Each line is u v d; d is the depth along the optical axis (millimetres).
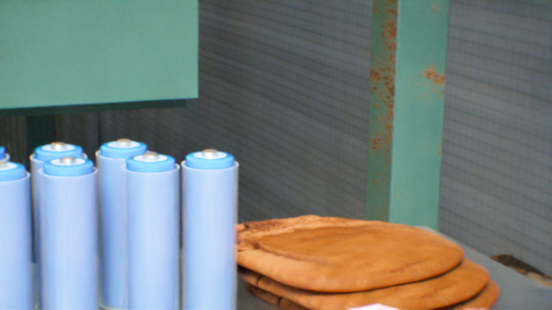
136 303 504
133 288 504
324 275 501
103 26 864
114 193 518
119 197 517
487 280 539
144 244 497
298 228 563
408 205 933
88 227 492
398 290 509
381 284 504
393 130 915
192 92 898
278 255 526
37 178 513
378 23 922
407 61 905
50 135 2050
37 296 544
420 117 919
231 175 502
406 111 914
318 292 507
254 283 533
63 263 491
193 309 512
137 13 870
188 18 884
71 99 868
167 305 506
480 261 598
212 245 503
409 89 911
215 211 500
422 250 534
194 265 507
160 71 886
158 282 501
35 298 542
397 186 926
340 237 546
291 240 539
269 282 527
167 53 885
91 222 493
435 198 940
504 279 572
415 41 904
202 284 507
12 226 480
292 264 512
